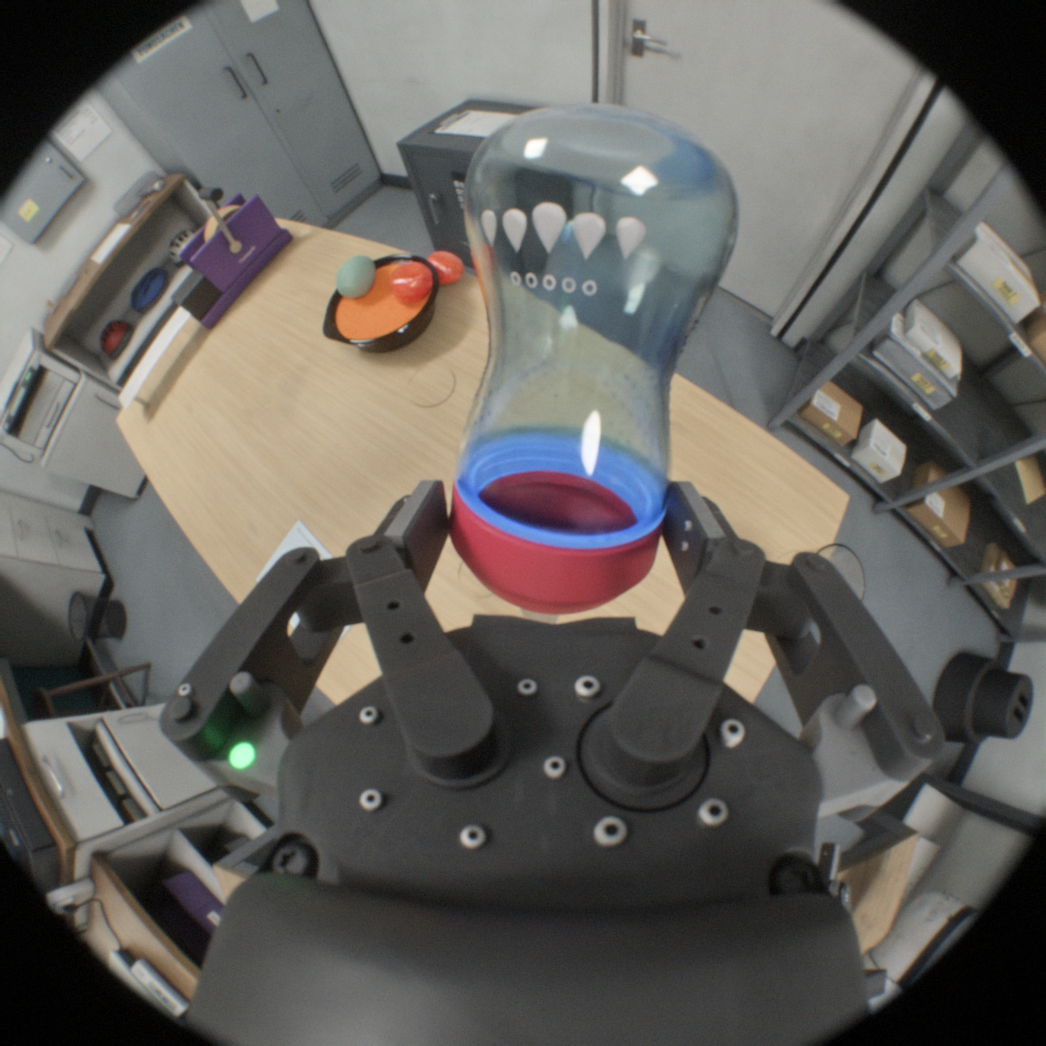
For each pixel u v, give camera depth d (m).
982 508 1.044
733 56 0.552
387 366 0.553
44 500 1.306
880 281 0.838
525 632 0.071
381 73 1.053
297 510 0.521
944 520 0.973
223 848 0.975
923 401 0.749
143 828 0.668
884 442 1.049
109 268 1.094
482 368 0.535
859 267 0.880
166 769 0.924
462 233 1.435
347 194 1.733
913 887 0.669
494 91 1.022
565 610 0.122
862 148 0.566
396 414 0.534
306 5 0.631
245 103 0.882
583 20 0.602
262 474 0.540
